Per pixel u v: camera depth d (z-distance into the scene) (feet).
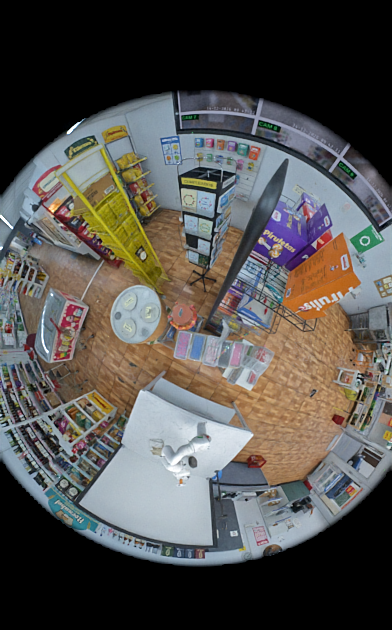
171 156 2.553
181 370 6.138
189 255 3.941
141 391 3.349
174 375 6.112
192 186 1.391
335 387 5.822
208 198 1.559
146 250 3.668
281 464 5.164
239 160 2.141
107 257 5.687
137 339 3.378
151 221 7.150
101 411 4.718
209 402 5.238
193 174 1.392
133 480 1.777
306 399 5.839
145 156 2.305
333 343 6.198
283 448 5.417
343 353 6.096
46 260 7.314
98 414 4.438
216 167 2.960
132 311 3.459
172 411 3.290
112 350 6.227
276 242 0.917
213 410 5.193
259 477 3.793
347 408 5.449
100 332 6.329
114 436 3.790
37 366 5.524
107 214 1.549
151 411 3.282
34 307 6.639
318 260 0.650
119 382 6.044
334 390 5.797
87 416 3.735
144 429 3.200
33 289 5.336
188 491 2.036
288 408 5.820
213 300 6.477
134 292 3.517
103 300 6.526
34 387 3.757
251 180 3.091
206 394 6.008
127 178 3.144
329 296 0.603
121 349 6.235
